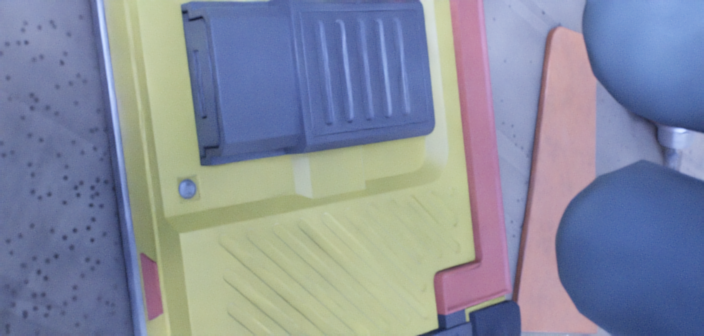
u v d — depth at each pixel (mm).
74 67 252
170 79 246
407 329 295
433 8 306
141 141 245
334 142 264
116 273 259
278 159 269
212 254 246
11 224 240
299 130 258
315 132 259
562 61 397
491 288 321
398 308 293
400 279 293
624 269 117
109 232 258
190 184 249
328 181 278
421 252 300
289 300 264
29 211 243
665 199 117
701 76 97
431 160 310
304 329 267
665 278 114
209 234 246
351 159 284
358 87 271
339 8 266
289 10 255
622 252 117
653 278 115
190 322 241
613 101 430
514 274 379
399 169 303
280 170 270
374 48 275
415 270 298
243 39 246
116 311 259
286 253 263
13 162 240
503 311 323
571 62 402
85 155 254
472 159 314
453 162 311
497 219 324
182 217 246
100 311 256
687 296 112
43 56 246
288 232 264
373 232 287
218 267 247
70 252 250
